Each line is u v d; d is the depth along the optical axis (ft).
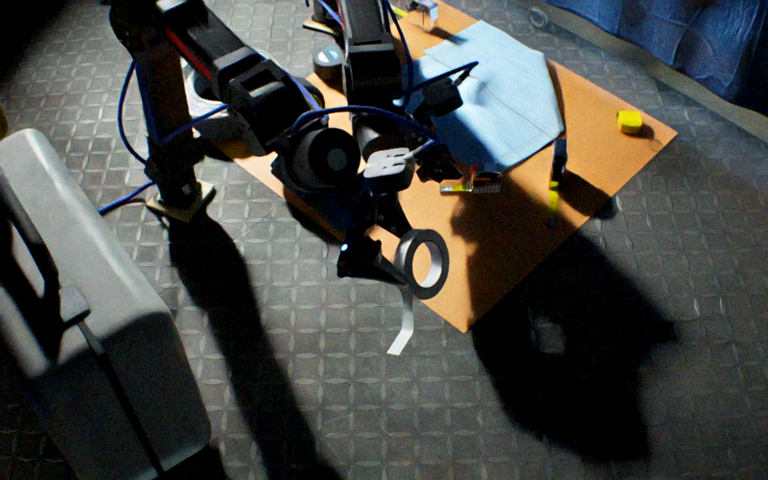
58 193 3.385
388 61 4.123
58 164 3.525
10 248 3.209
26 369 2.879
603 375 3.935
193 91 5.000
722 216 4.522
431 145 3.199
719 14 4.467
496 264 4.355
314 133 3.131
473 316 4.162
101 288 3.079
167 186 4.483
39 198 3.371
